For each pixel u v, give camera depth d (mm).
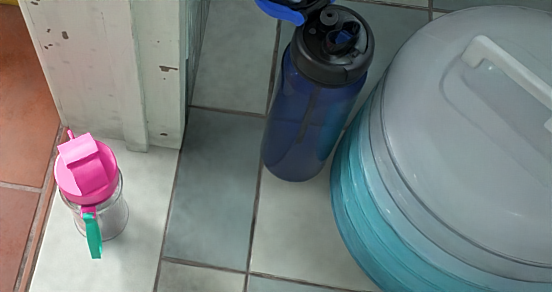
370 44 581
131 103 702
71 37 629
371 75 856
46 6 591
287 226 768
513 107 594
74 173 614
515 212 553
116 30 583
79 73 689
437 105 599
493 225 554
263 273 745
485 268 579
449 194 567
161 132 781
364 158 663
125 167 807
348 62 574
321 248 756
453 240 585
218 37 888
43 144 823
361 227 699
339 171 736
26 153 818
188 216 777
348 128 794
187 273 747
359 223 702
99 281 746
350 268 745
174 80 667
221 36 889
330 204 779
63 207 786
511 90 602
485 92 602
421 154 583
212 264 751
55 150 820
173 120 747
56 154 817
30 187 799
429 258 617
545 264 546
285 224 769
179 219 775
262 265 749
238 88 852
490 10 656
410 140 591
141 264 753
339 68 571
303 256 752
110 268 752
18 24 905
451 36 634
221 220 774
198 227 770
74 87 719
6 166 811
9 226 777
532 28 634
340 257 751
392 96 616
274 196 785
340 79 580
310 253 753
